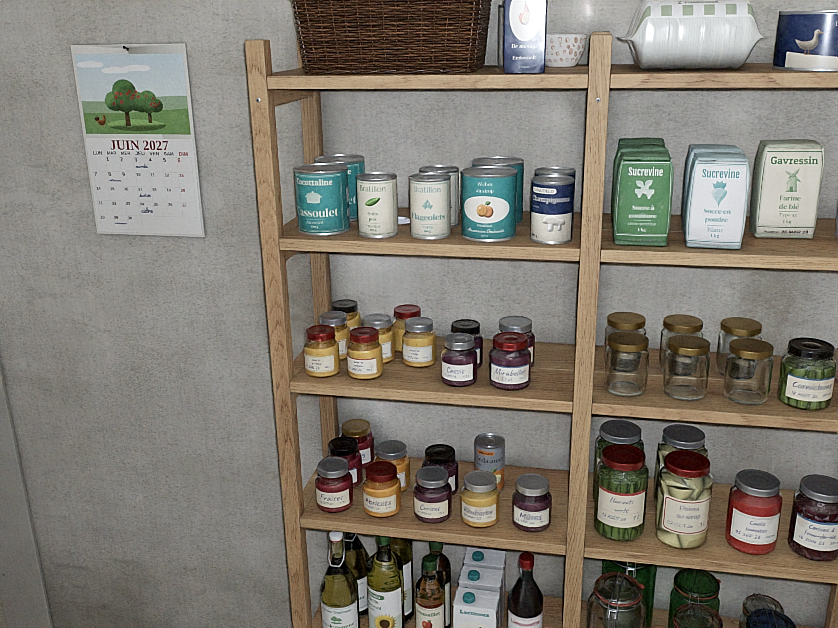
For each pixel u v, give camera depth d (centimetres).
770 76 129.0
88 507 224.2
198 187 186.5
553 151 168.9
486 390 158.8
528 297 180.0
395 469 173.5
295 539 176.1
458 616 177.6
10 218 199.8
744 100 158.6
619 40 159.6
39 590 236.2
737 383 159.7
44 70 185.6
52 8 180.5
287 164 181.2
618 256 142.9
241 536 216.9
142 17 177.1
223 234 189.8
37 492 226.1
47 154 192.2
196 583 225.2
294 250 154.8
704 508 158.9
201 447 210.3
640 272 173.3
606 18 158.8
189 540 220.9
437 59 142.3
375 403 196.1
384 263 184.2
